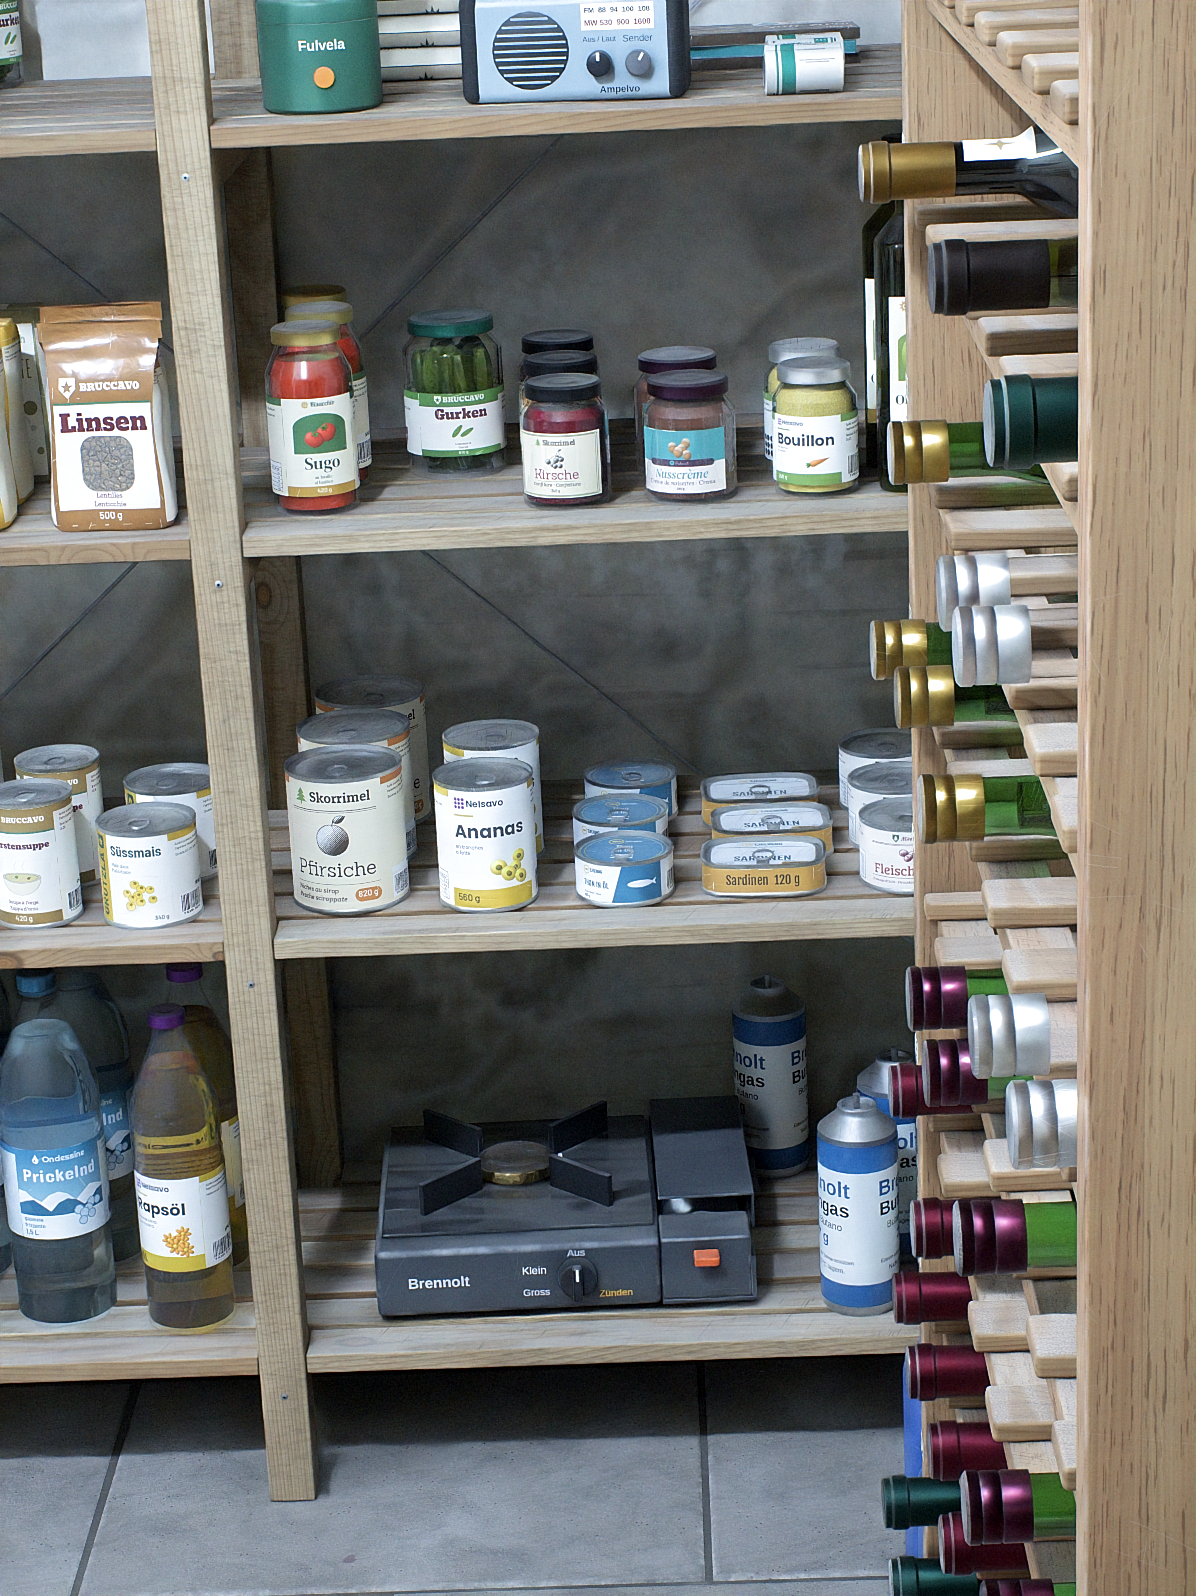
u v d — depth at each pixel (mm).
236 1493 2919
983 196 1846
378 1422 3031
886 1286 2875
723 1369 3096
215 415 2601
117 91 2804
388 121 2531
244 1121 2787
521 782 2758
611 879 2769
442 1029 3223
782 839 2842
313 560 3083
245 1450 2992
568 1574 2767
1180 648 1123
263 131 2534
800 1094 3141
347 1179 3197
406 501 2724
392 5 2749
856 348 3013
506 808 2754
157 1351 2876
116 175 2971
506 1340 2867
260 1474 2949
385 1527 2852
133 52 2941
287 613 3038
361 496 2748
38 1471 2973
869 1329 2857
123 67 2943
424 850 2937
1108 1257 1193
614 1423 3010
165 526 2666
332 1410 3056
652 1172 3020
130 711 3126
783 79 2548
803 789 2971
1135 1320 1201
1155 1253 1193
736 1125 3065
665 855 2779
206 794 2868
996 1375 1711
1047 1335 1437
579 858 2784
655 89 2568
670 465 2653
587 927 2734
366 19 2570
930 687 1774
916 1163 2876
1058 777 1340
